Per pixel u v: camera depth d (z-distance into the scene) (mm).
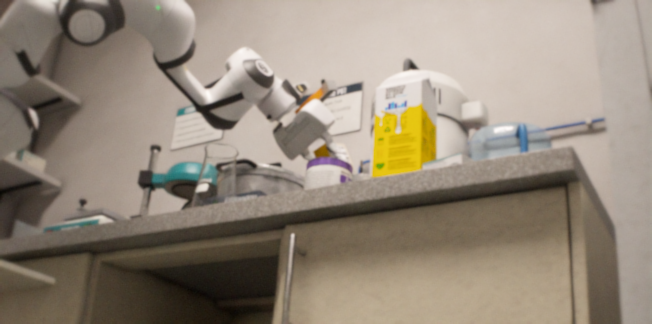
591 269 978
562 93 1629
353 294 1120
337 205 1154
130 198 2288
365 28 2033
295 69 2117
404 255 1099
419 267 1078
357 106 1932
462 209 1077
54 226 1776
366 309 1098
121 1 1367
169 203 2181
